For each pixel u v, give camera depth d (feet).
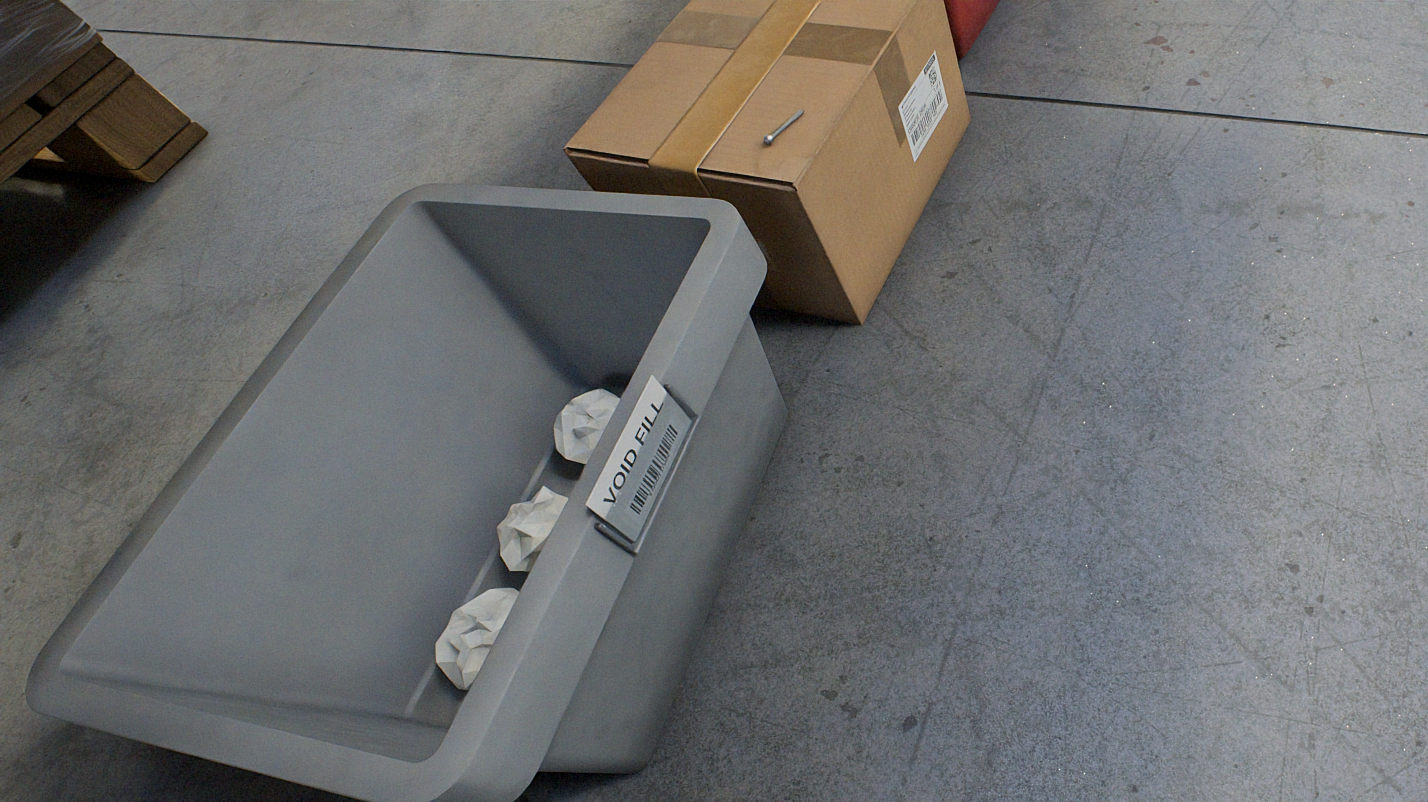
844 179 2.310
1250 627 1.988
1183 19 3.245
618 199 1.940
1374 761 1.808
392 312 1.994
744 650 2.088
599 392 2.354
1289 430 2.253
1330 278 2.507
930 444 2.347
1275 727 1.866
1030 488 2.242
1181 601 2.039
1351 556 2.053
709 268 1.790
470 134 3.343
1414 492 2.123
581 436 2.293
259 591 1.753
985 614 2.073
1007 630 2.046
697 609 2.075
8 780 2.102
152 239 3.222
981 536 2.184
